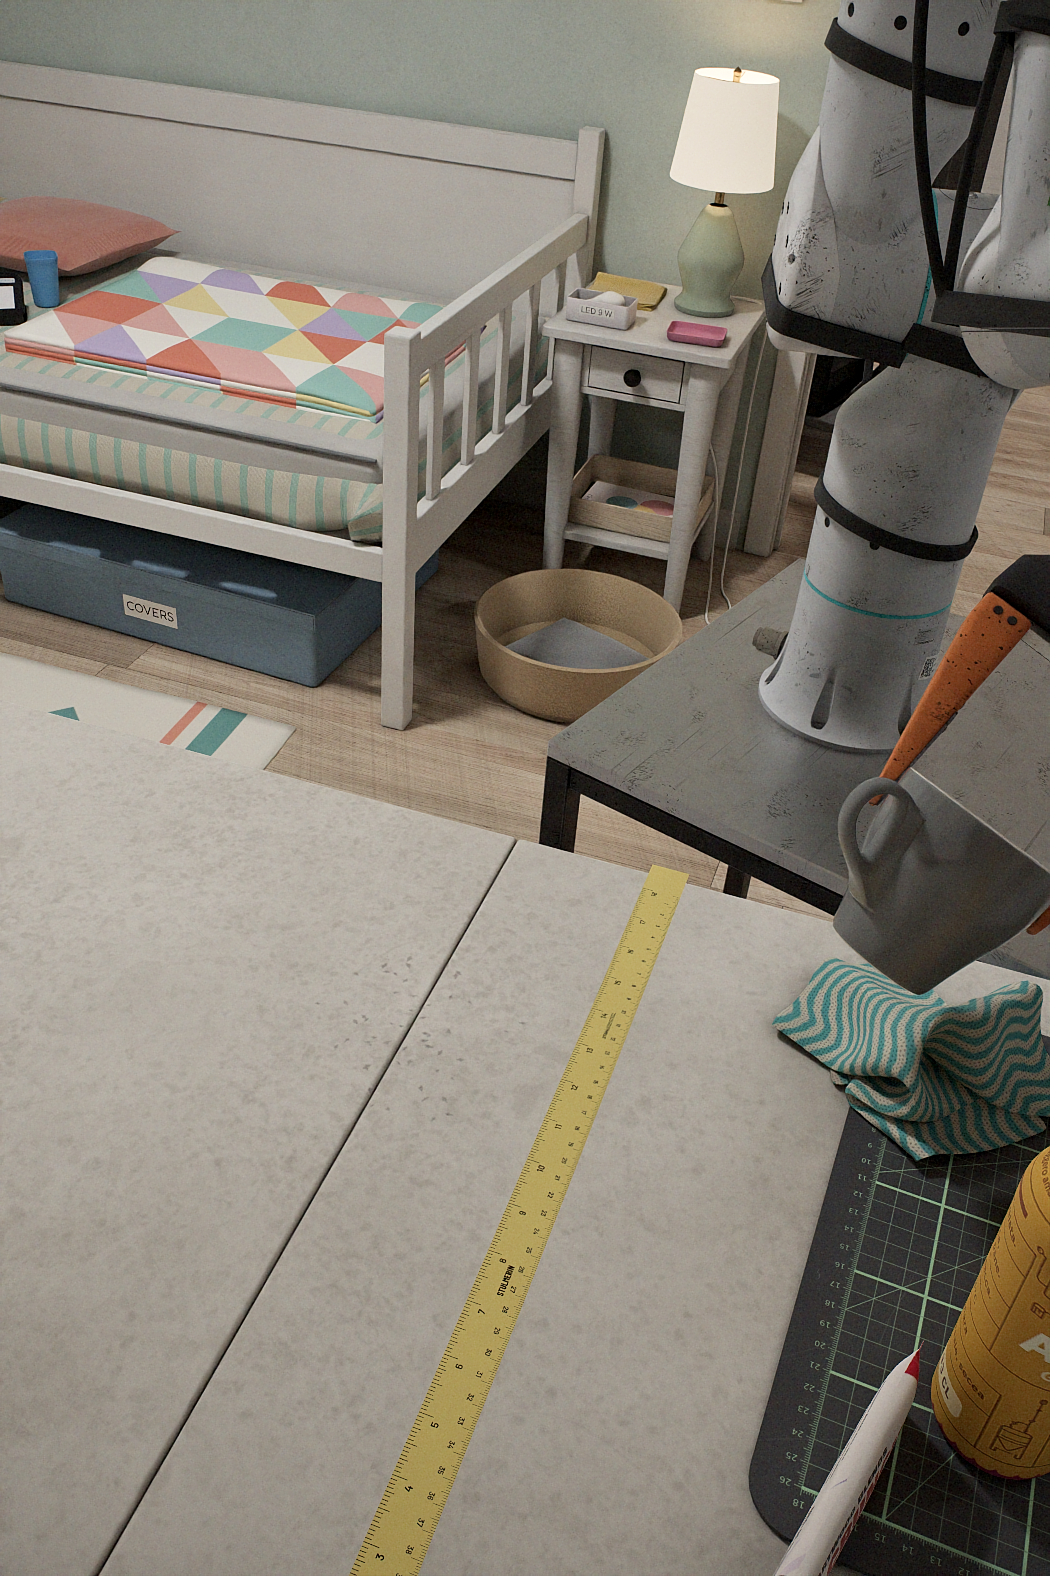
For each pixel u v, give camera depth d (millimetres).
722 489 3036
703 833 1061
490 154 2821
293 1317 538
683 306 2701
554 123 2791
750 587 3028
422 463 2400
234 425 2319
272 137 2958
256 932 715
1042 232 716
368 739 2444
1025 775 1124
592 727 1136
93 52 3023
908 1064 615
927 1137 623
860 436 1018
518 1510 483
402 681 2409
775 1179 609
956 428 985
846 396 3650
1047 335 712
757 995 704
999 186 4758
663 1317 550
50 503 2454
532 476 3240
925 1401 525
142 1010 665
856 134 887
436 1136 616
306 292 2786
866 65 858
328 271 3087
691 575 3055
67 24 3007
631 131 2751
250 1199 581
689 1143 623
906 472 1007
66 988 673
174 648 2648
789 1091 652
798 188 933
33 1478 480
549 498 2808
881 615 1077
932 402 983
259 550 2360
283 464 2303
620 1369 530
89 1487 479
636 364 2602
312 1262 559
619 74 2700
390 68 2836
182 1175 589
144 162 3086
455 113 2844
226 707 2495
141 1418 501
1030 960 939
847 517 1047
